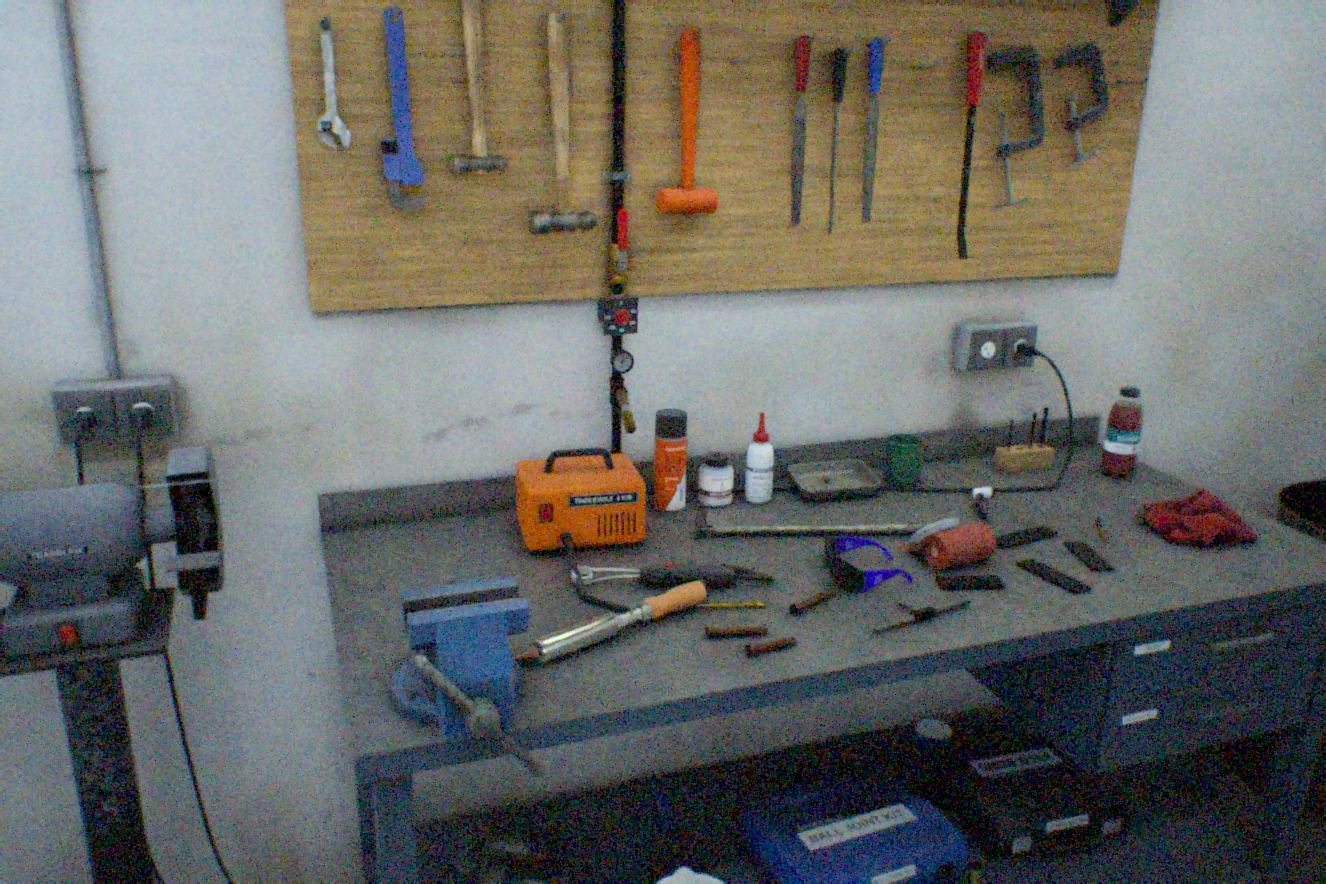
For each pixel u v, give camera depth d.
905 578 1.877
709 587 1.830
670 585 1.830
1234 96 2.467
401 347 1.995
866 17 2.087
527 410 2.116
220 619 2.035
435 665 1.341
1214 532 2.020
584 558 1.932
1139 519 2.156
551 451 2.160
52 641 1.586
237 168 1.810
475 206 1.944
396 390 2.016
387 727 1.418
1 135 1.682
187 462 1.621
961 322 2.401
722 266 2.143
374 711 1.453
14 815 2.016
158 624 1.688
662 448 2.108
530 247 2.001
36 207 1.728
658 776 2.500
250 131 1.800
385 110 1.843
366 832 2.182
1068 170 2.352
